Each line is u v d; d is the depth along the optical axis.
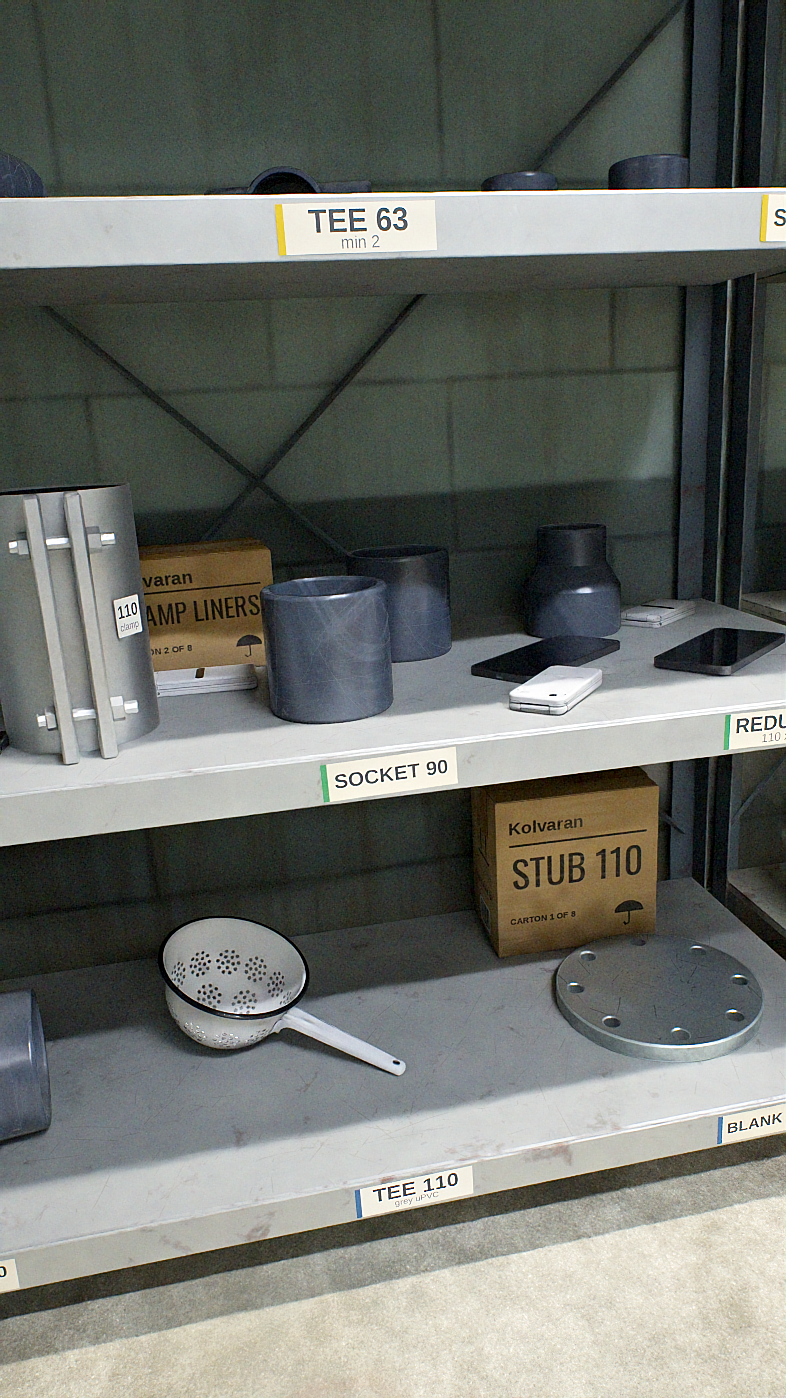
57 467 1.050
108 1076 0.989
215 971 1.084
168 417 1.059
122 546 0.756
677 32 1.059
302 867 1.235
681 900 1.275
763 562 1.251
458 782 0.751
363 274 0.895
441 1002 1.082
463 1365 0.805
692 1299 0.853
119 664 0.765
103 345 1.027
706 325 1.137
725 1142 0.904
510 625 1.130
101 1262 0.802
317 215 0.623
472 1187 0.858
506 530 1.170
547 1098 0.922
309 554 1.130
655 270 0.977
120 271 0.804
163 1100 0.949
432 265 0.865
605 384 1.147
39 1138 0.907
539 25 1.030
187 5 0.961
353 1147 0.873
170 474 1.076
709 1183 0.979
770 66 1.074
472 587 1.181
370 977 1.138
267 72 0.990
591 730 0.762
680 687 0.846
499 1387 0.785
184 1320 0.860
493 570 1.181
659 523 1.208
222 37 0.974
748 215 0.679
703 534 1.207
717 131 1.081
